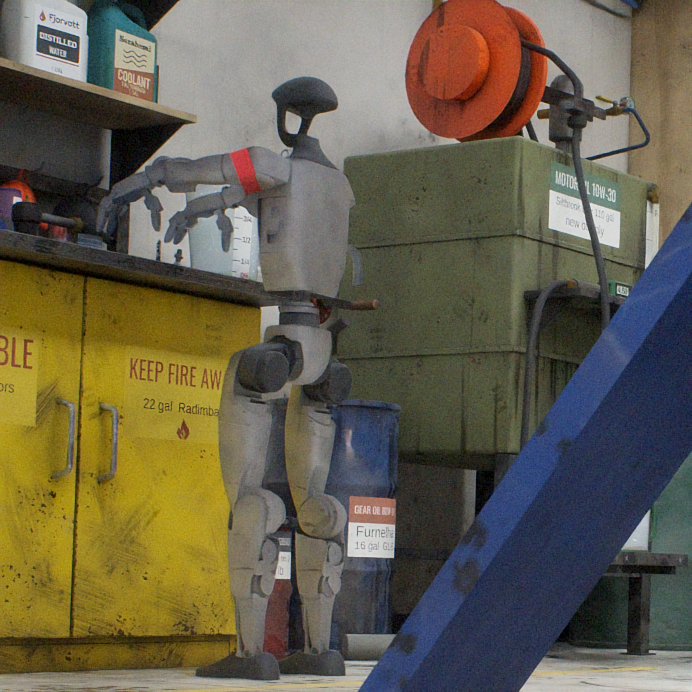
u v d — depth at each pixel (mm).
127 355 4224
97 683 3762
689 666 5126
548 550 275
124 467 4218
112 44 4629
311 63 5574
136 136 4848
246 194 4098
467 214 5301
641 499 283
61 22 4502
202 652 4466
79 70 4543
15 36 4441
